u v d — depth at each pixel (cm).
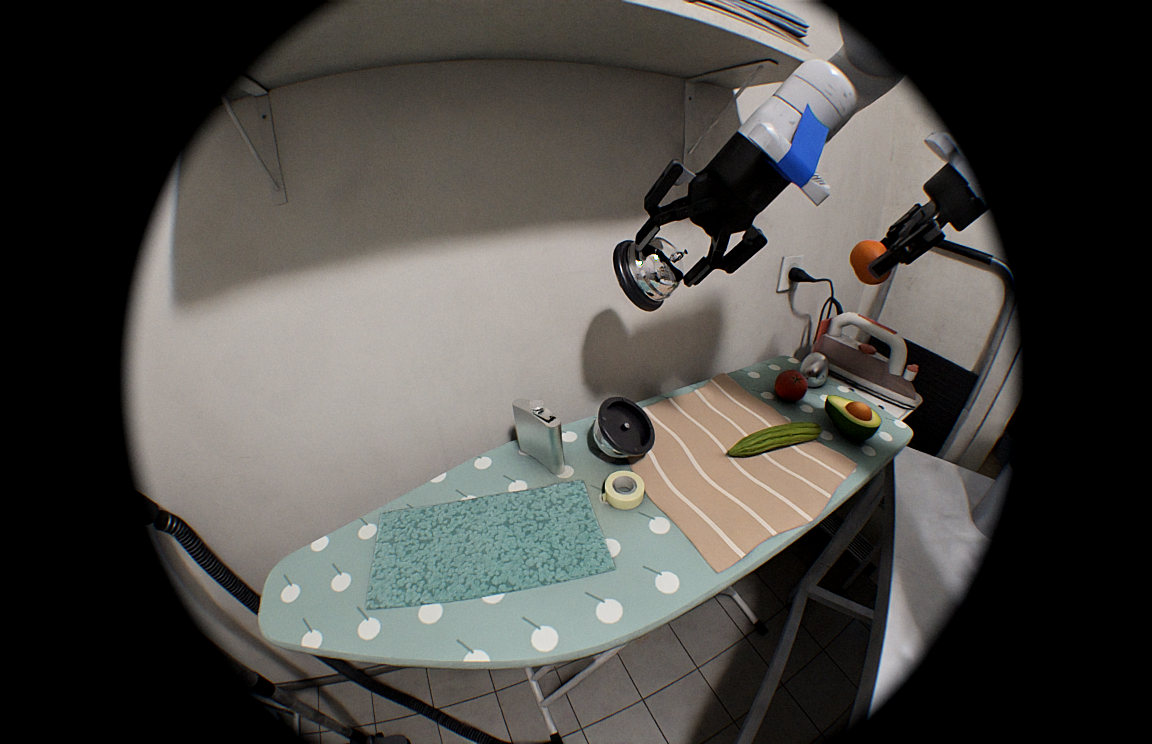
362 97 31.9
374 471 56.3
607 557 39.4
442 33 25.5
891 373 62.9
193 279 31.9
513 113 39.8
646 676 89.9
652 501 46.6
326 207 36.3
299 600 33.1
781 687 79.9
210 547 47.9
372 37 22.9
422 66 32.8
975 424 67.2
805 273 70.7
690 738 72.1
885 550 47.8
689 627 102.3
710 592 35.0
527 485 50.3
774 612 102.0
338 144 33.5
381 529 43.0
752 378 72.2
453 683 88.6
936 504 49.5
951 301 68.9
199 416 39.0
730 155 28.7
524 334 56.1
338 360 45.7
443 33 25.5
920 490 53.2
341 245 39.3
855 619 92.5
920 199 69.0
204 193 28.3
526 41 30.4
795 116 23.8
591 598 35.4
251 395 41.8
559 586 36.8
